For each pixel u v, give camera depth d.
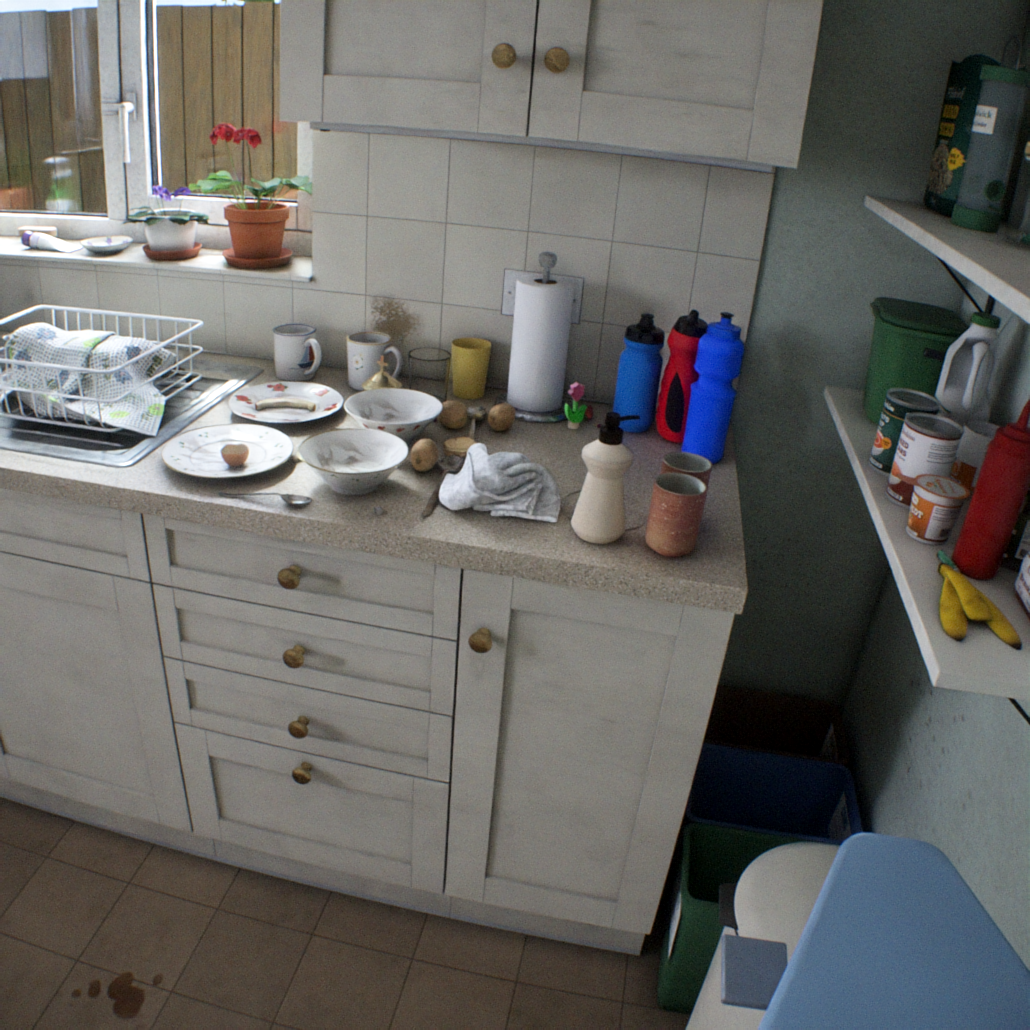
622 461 1.128
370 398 1.480
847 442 1.308
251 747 1.470
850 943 0.675
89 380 1.469
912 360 1.302
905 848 0.770
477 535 1.182
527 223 1.551
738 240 1.492
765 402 1.620
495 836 1.462
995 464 0.894
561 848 1.445
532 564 1.152
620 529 1.179
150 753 1.535
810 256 1.485
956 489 1.000
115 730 1.539
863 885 0.731
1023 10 1.230
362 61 1.199
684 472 1.180
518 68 1.159
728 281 1.527
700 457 1.229
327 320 1.708
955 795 1.180
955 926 0.690
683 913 1.377
